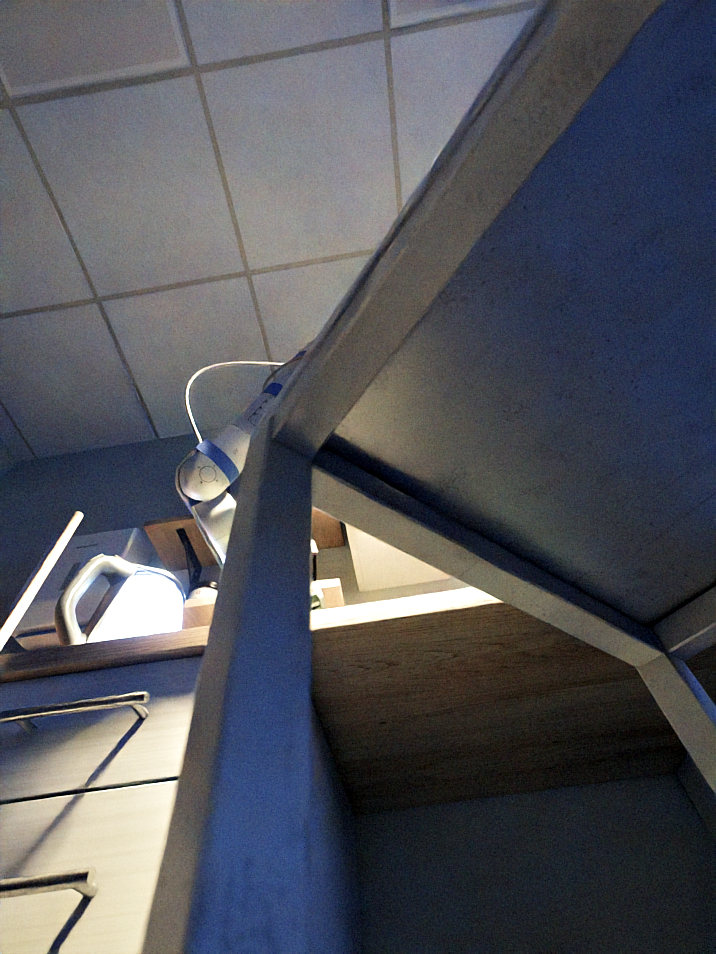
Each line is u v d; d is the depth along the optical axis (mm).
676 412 293
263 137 1640
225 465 718
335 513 286
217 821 111
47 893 400
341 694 644
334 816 677
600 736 765
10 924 387
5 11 1426
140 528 1735
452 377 270
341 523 1594
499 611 561
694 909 733
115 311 1943
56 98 1557
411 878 810
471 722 711
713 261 242
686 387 283
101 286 1885
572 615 359
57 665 573
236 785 119
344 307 245
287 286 1929
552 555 359
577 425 294
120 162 1657
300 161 1686
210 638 174
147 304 1935
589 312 253
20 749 508
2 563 1685
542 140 184
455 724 712
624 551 362
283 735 137
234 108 1590
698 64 196
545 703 693
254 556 183
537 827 842
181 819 122
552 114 180
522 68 177
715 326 262
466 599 564
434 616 559
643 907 742
